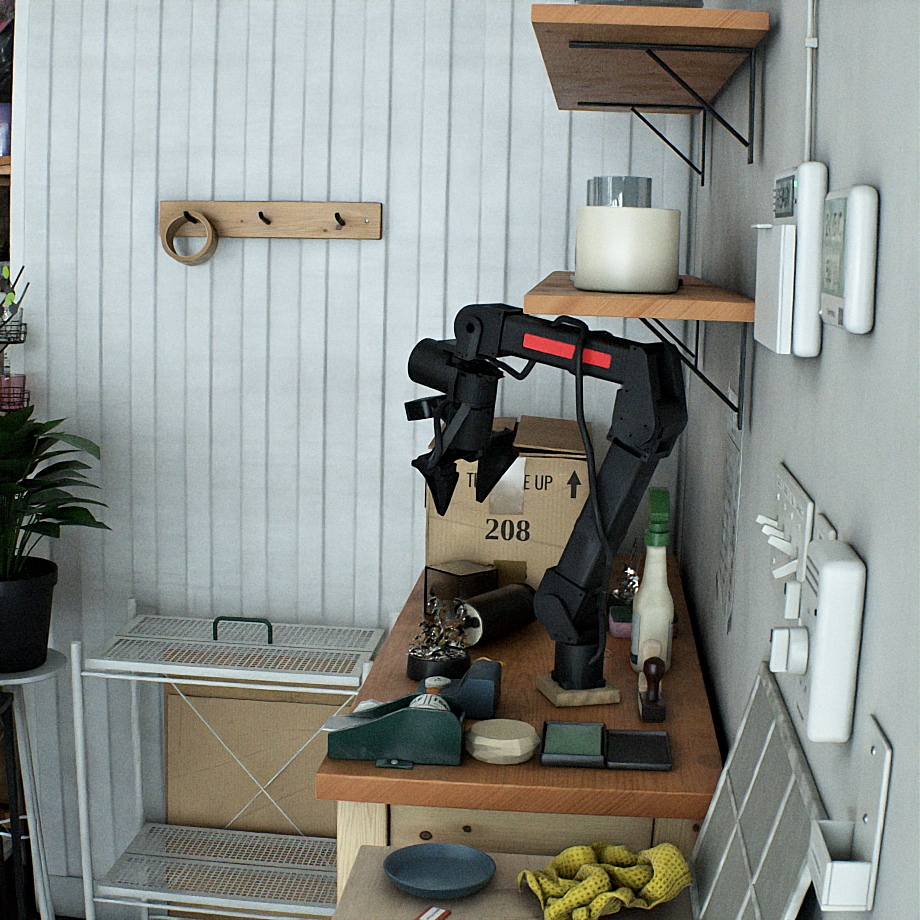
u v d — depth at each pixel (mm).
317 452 2735
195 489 2770
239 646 2521
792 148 1302
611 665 1932
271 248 2691
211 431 2754
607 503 1714
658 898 1256
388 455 2729
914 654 744
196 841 2696
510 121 2611
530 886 1284
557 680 1790
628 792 1486
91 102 2677
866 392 918
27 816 2443
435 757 1549
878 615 846
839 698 897
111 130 2687
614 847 1357
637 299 1438
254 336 2714
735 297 1546
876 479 874
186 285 2714
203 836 2772
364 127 2635
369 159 2643
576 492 2199
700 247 2463
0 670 2381
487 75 2598
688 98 2121
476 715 1701
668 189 2597
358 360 2702
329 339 2707
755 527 1511
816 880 819
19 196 2717
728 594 1749
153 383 2748
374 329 2689
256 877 2550
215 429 2755
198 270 2705
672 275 1564
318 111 2638
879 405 873
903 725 758
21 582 2351
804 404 1193
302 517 2757
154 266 2714
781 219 1190
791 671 926
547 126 2602
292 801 2813
